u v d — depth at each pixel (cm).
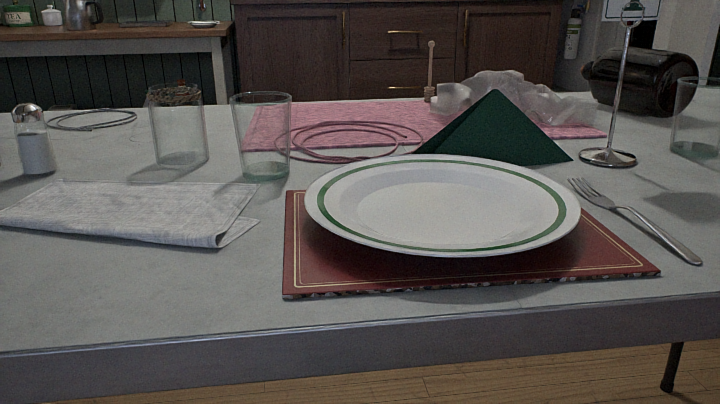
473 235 48.5
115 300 41.3
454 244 44.6
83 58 292.5
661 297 41.1
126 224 51.6
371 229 49.4
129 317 39.2
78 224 51.8
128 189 62.8
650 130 85.1
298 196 59.3
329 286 41.9
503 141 69.1
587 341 41.3
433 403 134.2
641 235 50.7
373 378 142.7
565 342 41.1
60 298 41.6
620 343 41.8
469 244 44.5
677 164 69.7
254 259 47.1
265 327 37.9
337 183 57.6
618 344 41.8
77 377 36.7
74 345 36.3
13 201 60.1
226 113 98.7
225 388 139.8
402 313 39.3
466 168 62.1
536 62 278.4
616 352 151.7
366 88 271.3
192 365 37.6
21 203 59.1
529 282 42.7
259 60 260.5
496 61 275.6
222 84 254.3
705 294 41.4
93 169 70.0
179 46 246.7
